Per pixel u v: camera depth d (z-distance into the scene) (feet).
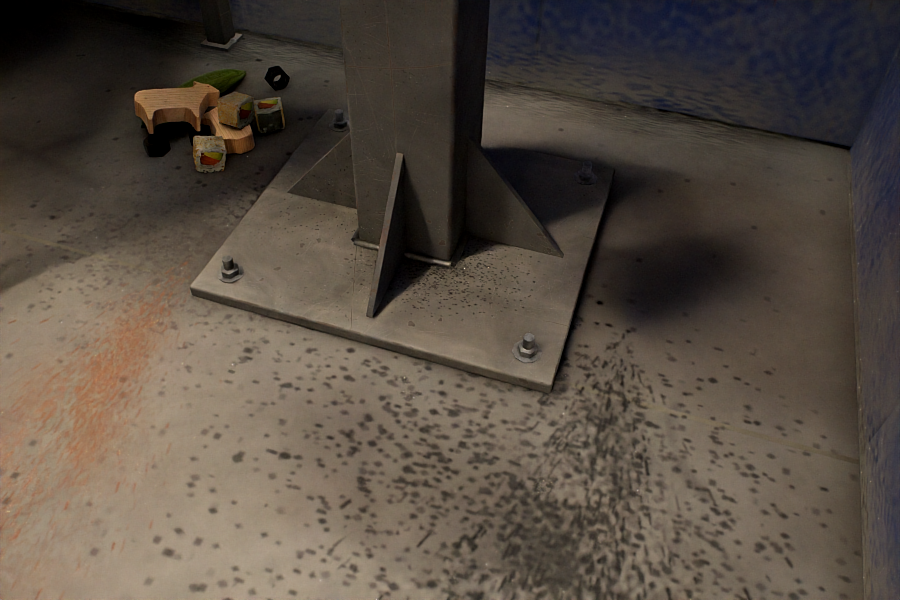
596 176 3.311
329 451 2.429
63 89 3.817
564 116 3.717
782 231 3.177
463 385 2.613
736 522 2.284
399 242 2.839
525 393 2.595
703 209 3.263
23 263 2.975
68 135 3.552
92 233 3.098
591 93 3.790
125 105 3.725
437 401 2.567
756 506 2.320
